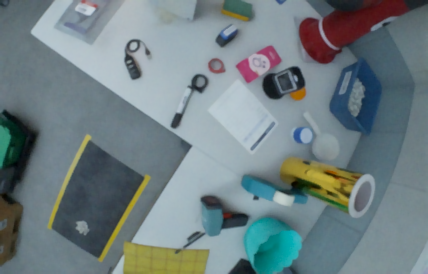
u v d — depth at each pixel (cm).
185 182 55.8
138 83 50.0
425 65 41.0
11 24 91.6
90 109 124.6
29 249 115.2
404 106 54.6
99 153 128.9
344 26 42.8
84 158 126.2
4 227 88.0
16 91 104.1
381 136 61.4
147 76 50.4
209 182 57.4
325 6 56.5
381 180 52.7
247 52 56.4
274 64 56.1
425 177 36.3
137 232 53.7
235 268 61.7
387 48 51.1
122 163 133.8
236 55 55.7
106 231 134.4
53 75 113.2
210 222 51.1
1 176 82.1
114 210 134.9
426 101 44.1
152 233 54.8
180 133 54.1
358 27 39.9
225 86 55.8
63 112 119.0
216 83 55.1
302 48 59.9
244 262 62.3
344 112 58.1
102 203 132.2
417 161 41.4
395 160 50.5
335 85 66.1
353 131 70.7
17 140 90.1
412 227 33.4
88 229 129.6
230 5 50.0
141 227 53.8
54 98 115.7
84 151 125.8
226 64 55.2
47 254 120.9
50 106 115.4
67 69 116.0
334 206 38.4
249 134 58.8
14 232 105.1
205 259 59.7
